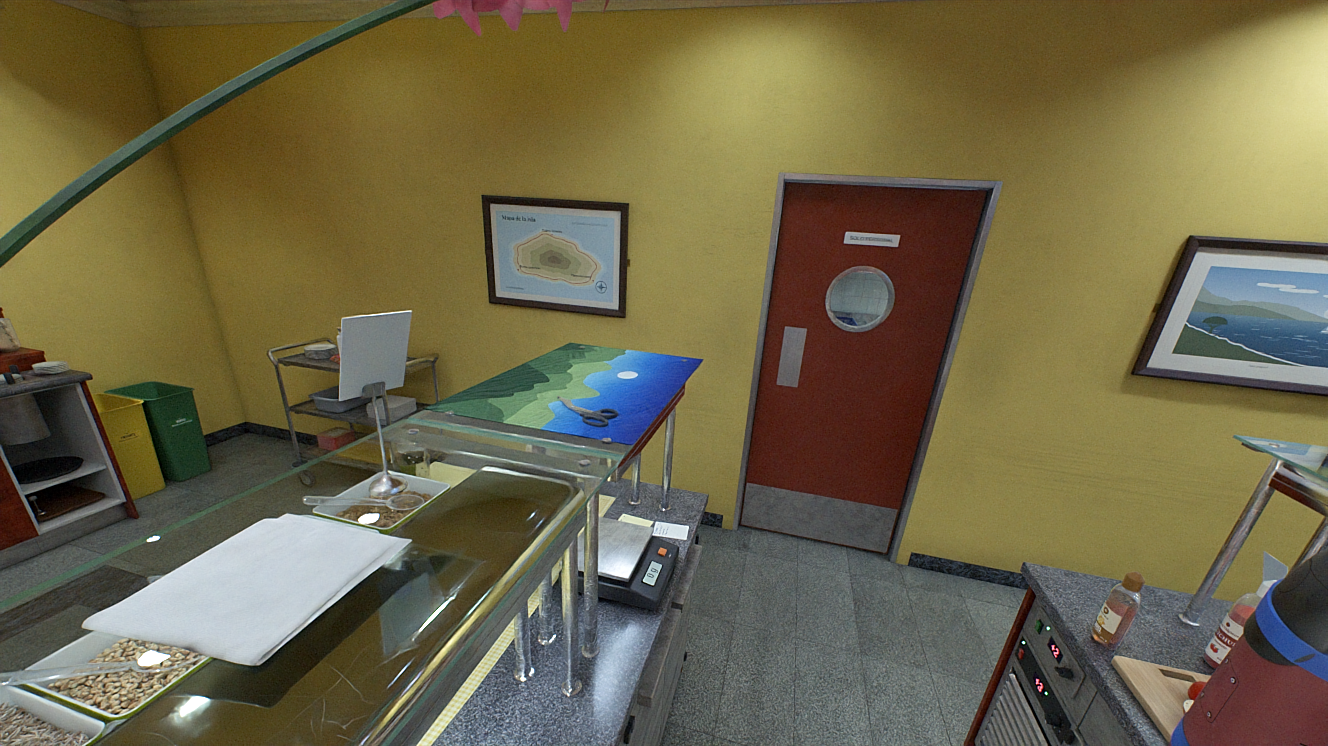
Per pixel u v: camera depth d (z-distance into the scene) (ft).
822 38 7.111
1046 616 4.819
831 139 7.505
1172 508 8.023
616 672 3.445
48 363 8.290
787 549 9.812
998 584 9.203
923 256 7.879
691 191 8.275
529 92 8.407
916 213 7.704
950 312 8.052
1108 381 7.646
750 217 8.176
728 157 7.955
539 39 8.084
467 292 10.041
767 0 7.099
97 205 9.761
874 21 6.894
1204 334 7.110
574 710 3.157
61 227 9.333
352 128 9.471
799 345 8.857
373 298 10.692
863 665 7.247
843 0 6.877
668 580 4.380
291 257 10.887
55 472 8.590
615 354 4.927
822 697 6.698
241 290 11.589
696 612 8.038
